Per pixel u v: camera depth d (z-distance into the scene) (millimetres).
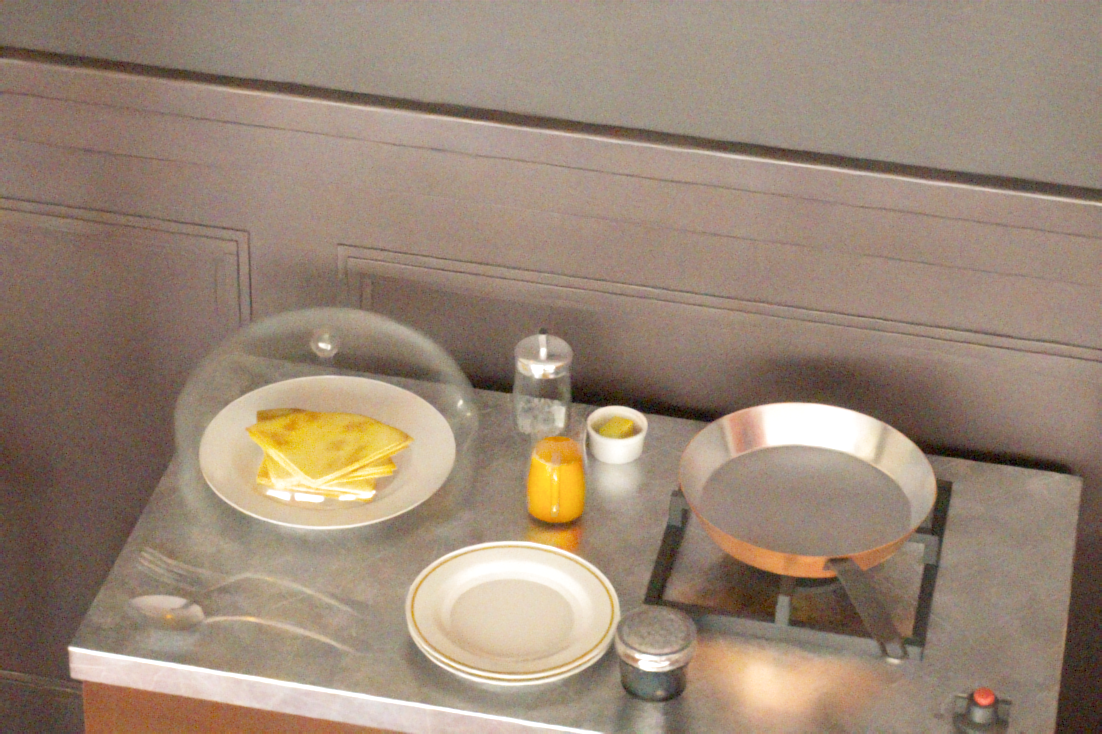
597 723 2892
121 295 3430
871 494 3113
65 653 3728
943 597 3069
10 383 3528
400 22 3174
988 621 3039
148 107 3261
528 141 3186
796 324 3257
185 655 2957
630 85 3157
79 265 3420
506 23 3149
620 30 3126
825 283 3232
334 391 3306
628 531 3144
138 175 3341
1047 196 3095
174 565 3074
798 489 3116
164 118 3281
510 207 3251
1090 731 3467
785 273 3236
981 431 3288
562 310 3318
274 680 2931
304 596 3039
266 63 3233
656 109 3165
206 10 3215
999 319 3211
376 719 2928
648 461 3248
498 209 3268
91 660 2964
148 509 3150
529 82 3180
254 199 3326
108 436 3539
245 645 2972
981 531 3163
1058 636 3022
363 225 3314
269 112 3233
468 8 3149
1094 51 3029
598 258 3274
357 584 3057
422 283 3332
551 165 3197
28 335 3486
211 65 3249
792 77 3113
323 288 3368
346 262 3339
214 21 3220
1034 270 3158
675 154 3158
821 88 3113
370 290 3351
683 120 3165
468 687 2930
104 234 3381
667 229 3238
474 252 3303
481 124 3187
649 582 3044
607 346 3331
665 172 3172
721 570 3094
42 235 3410
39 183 3374
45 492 3602
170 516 3142
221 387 3339
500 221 3276
